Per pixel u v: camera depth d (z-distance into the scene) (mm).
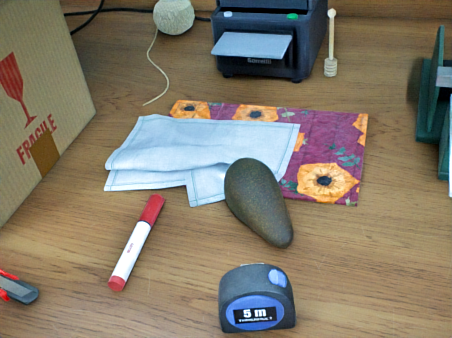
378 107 735
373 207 586
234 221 593
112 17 1095
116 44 991
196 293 521
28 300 525
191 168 650
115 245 584
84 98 767
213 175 642
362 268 522
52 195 664
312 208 595
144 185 653
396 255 530
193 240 577
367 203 592
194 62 900
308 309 492
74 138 755
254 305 444
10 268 575
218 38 805
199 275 538
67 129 735
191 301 514
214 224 593
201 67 883
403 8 931
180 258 559
